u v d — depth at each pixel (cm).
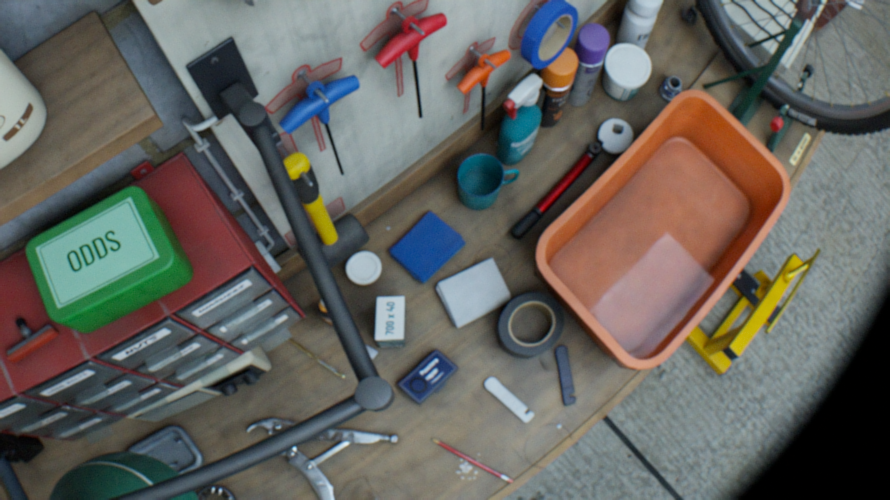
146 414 84.9
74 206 66.6
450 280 98.6
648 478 113.9
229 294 61.4
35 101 44.0
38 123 44.1
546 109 109.2
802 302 128.1
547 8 86.9
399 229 109.5
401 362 92.9
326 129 69.6
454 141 109.5
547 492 123.6
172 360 66.9
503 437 78.7
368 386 35.0
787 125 92.9
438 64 82.8
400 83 80.0
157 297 58.4
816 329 118.8
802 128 91.9
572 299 79.5
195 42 55.2
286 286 107.4
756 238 73.4
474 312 93.7
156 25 51.6
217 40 56.6
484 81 86.2
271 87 65.2
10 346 57.7
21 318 59.0
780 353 120.8
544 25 85.8
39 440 93.1
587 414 76.5
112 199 61.2
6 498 82.2
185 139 69.8
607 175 90.6
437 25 68.5
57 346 57.1
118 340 56.6
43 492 85.3
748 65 96.7
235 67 59.5
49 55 49.7
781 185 77.5
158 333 59.3
